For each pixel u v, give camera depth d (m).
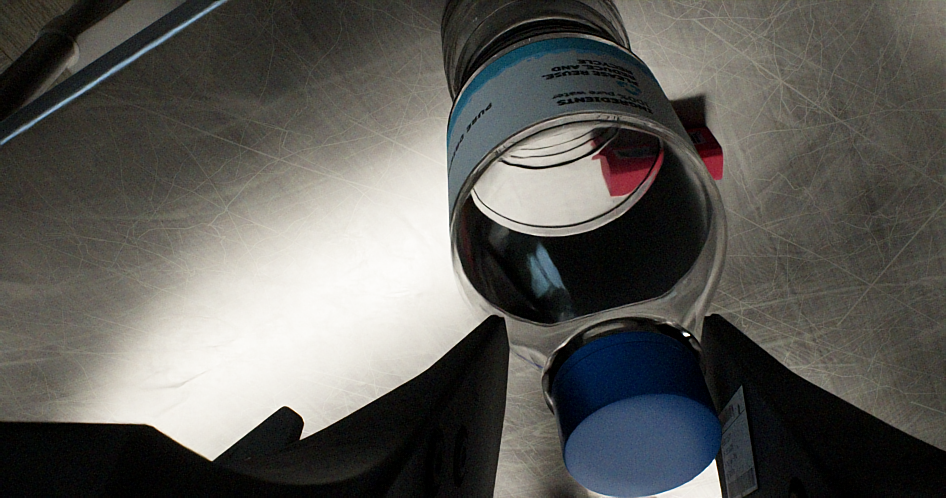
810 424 0.088
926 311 0.403
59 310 0.348
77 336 0.357
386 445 0.085
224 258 0.341
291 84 0.298
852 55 0.315
